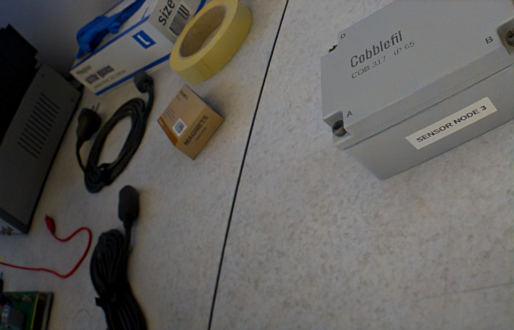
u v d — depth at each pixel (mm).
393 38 295
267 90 438
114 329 317
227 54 511
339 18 451
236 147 408
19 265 514
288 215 325
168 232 381
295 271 289
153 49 587
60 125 686
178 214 390
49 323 384
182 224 378
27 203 575
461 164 282
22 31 783
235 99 458
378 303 246
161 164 458
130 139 522
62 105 703
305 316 261
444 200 272
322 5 482
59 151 668
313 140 363
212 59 504
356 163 326
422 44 278
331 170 333
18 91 634
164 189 426
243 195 363
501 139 279
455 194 271
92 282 380
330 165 337
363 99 274
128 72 628
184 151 422
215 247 339
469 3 280
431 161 295
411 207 280
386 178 302
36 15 749
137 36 572
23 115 625
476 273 231
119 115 582
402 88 264
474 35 261
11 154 580
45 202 583
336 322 249
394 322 233
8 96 613
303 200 328
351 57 304
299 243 303
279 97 421
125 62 613
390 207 288
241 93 459
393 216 282
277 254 306
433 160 295
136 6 659
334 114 281
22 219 555
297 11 501
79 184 545
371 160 288
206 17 575
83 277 405
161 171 450
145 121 535
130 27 577
